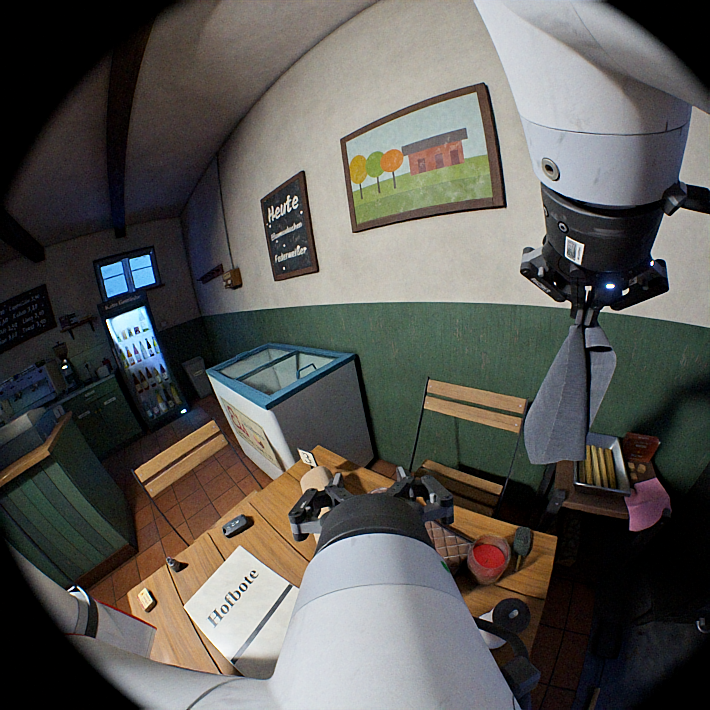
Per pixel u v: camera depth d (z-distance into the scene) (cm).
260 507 56.1
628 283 14.4
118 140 58.8
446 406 92.3
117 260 195.6
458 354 102.9
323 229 115.9
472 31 37.7
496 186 65.1
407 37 48.1
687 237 36.4
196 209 202.0
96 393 158.6
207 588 32.6
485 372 98.8
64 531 48.3
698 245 34.8
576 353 22.0
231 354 274.5
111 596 52.2
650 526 40.4
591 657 35.9
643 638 31.0
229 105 92.2
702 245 33.8
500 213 70.4
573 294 16.6
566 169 6.8
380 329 121.8
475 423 111.7
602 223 7.9
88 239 147.2
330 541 10.5
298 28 49.1
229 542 45.0
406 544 9.3
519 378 90.9
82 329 164.1
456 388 90.6
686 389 50.3
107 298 194.8
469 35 39.2
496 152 59.3
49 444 51.9
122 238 185.8
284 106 91.8
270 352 185.0
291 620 5.9
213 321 276.6
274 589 35.2
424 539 11.0
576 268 13.6
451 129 62.7
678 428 54.9
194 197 196.5
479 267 83.1
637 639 32.1
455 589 7.4
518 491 111.9
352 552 8.5
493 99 51.0
